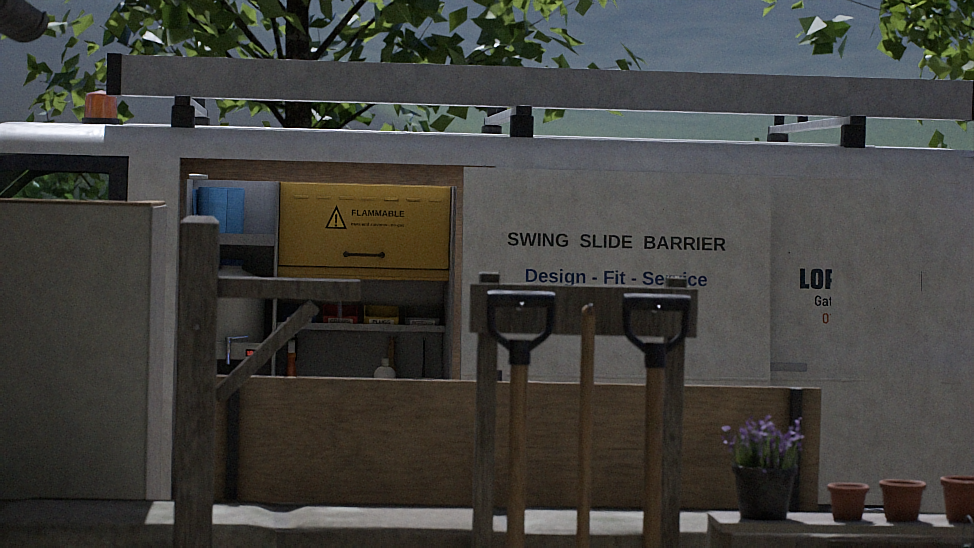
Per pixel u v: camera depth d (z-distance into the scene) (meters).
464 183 8.279
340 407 5.430
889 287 8.437
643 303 4.816
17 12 4.827
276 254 8.568
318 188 8.677
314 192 8.676
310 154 8.335
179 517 4.807
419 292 9.030
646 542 4.815
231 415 5.388
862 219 8.452
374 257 8.700
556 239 8.283
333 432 5.430
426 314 9.025
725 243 8.329
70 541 4.901
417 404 5.443
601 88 8.626
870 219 8.454
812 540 5.016
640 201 8.321
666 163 8.431
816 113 8.688
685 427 5.491
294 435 5.424
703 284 8.310
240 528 4.928
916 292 8.445
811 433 5.513
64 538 4.900
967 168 8.532
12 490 5.358
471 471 5.457
